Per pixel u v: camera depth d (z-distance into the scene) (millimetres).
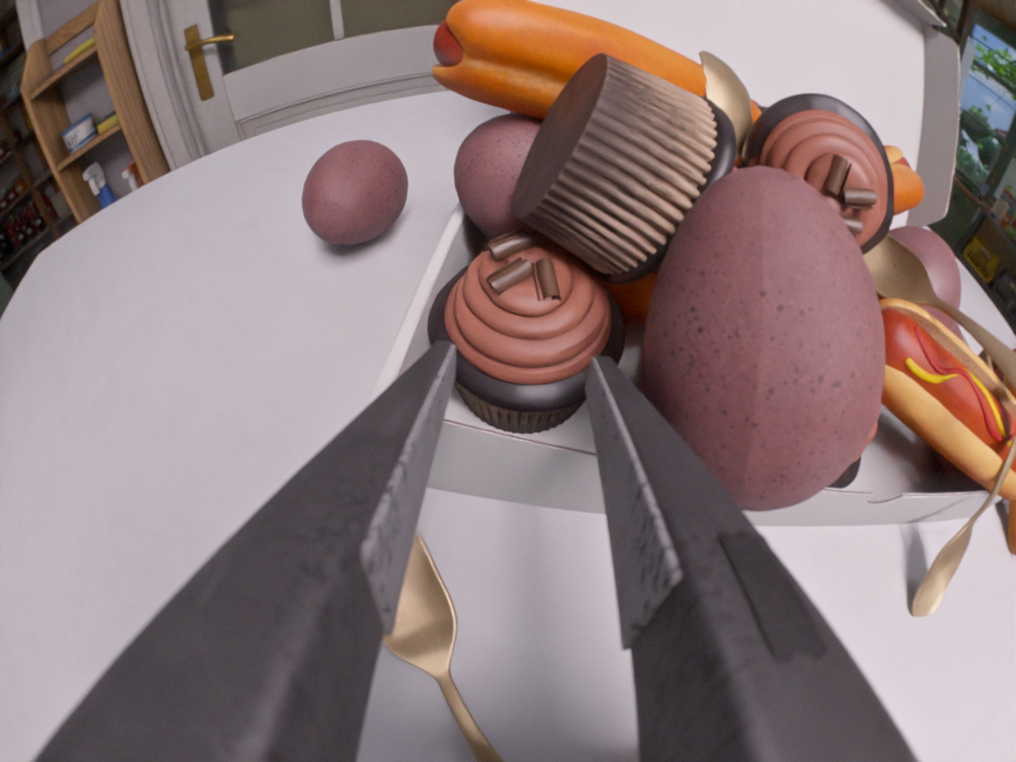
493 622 116
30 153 996
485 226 149
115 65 358
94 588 98
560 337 113
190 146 681
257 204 259
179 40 489
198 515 128
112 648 86
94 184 522
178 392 160
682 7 162
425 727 94
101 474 130
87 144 426
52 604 85
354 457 51
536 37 90
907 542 119
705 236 64
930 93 123
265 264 214
